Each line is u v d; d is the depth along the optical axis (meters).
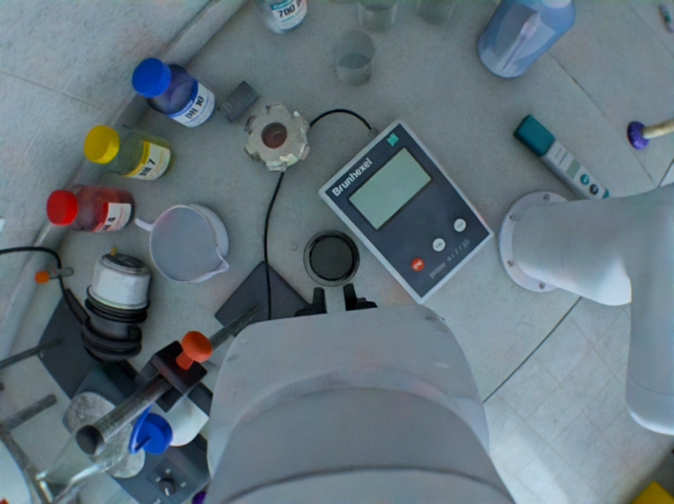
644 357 0.185
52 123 0.347
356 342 0.141
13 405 0.552
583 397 1.310
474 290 0.458
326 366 0.096
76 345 0.509
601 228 0.244
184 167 0.478
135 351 0.458
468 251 0.419
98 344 0.417
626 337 1.275
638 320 0.193
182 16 0.397
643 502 1.239
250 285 0.467
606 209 0.251
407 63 0.443
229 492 0.059
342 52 0.432
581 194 0.419
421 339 0.140
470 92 0.439
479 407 0.101
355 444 0.062
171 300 0.494
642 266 0.187
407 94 0.446
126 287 0.422
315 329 0.162
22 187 0.367
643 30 0.398
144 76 0.336
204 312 0.490
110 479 0.537
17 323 0.517
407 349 0.131
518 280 0.441
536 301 0.451
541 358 1.316
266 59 0.458
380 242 0.414
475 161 0.445
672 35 0.389
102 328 0.423
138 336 0.465
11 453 0.393
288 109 0.461
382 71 0.447
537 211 0.393
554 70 0.424
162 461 0.441
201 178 0.477
